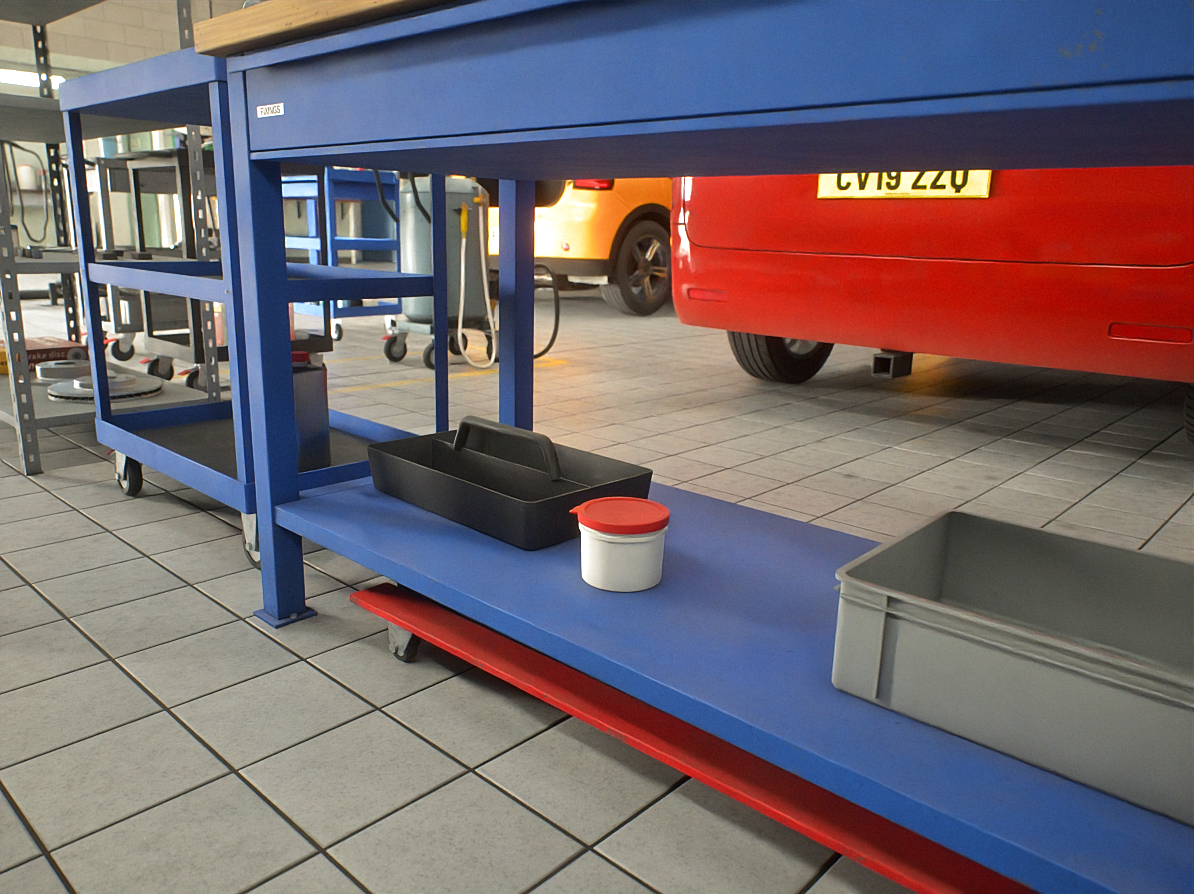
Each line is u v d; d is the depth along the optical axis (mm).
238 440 1530
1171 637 915
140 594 1524
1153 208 2178
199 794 999
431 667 1300
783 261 2878
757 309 2999
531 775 1050
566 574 1137
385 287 1677
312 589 1563
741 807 1002
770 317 2974
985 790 715
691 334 5568
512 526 1217
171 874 876
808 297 2843
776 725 801
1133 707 687
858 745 773
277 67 1169
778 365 3640
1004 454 2677
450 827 956
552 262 6300
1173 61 512
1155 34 516
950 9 590
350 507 1381
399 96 1004
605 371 4035
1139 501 2229
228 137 1409
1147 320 2233
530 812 984
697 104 736
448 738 1121
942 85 601
